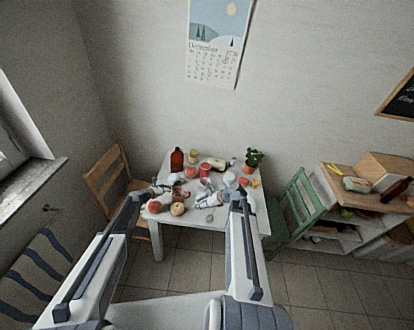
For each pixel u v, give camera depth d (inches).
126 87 44.94
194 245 66.21
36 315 32.97
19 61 26.94
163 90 44.80
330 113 45.80
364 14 32.77
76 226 46.12
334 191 48.73
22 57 27.26
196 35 36.19
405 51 36.05
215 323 12.62
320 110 45.46
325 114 46.08
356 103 43.66
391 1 31.39
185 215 41.59
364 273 68.19
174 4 33.67
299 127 49.08
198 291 56.19
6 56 25.19
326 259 69.92
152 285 55.53
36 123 31.11
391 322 57.96
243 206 22.50
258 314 13.11
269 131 50.57
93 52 40.12
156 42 37.99
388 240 60.30
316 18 33.61
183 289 55.98
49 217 37.05
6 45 24.99
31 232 33.42
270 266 64.88
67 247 43.95
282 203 72.53
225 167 55.04
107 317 16.93
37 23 28.69
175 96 45.63
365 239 61.64
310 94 42.98
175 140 54.98
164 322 17.27
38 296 32.19
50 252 33.82
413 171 47.34
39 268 32.05
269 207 61.36
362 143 51.10
